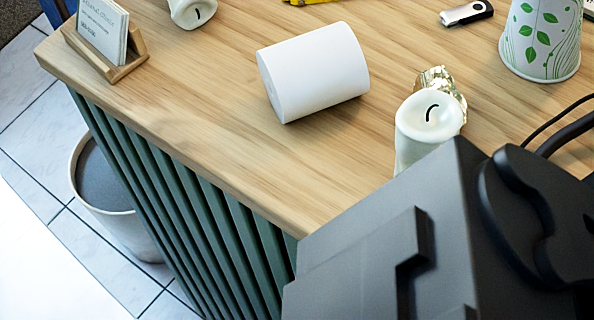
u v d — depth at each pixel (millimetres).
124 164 787
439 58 622
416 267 115
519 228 117
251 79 633
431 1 667
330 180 560
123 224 1217
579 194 139
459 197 115
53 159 1585
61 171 1561
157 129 612
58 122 1651
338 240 137
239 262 757
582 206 137
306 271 140
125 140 714
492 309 102
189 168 615
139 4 716
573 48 570
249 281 790
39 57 695
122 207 1211
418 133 436
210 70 646
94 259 1414
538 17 545
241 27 675
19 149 1617
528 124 569
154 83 645
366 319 114
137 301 1347
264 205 556
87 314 568
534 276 112
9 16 1925
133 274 1384
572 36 557
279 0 691
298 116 574
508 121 573
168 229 873
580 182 144
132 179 812
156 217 882
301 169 569
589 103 574
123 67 652
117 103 636
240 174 573
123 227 1230
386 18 659
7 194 653
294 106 560
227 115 611
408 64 622
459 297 103
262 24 673
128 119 632
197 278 978
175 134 606
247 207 623
